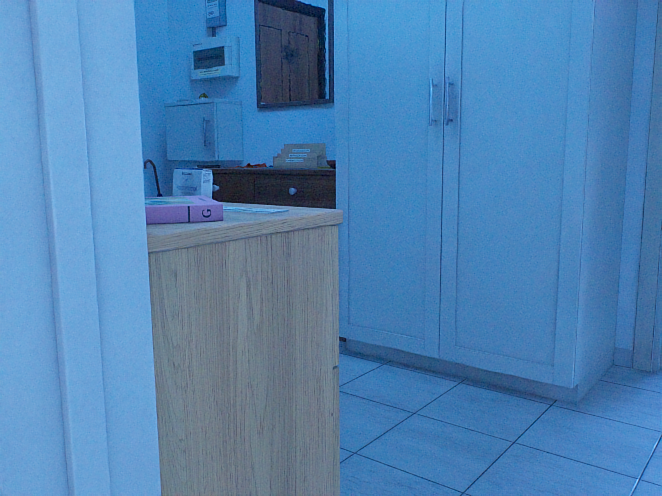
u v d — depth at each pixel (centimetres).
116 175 43.3
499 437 184.9
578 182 192.0
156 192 399.0
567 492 154.6
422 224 230.0
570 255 196.4
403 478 162.0
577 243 194.5
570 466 167.4
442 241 224.7
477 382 229.5
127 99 43.4
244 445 80.7
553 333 203.9
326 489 96.5
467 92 212.1
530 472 164.5
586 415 199.9
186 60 388.1
